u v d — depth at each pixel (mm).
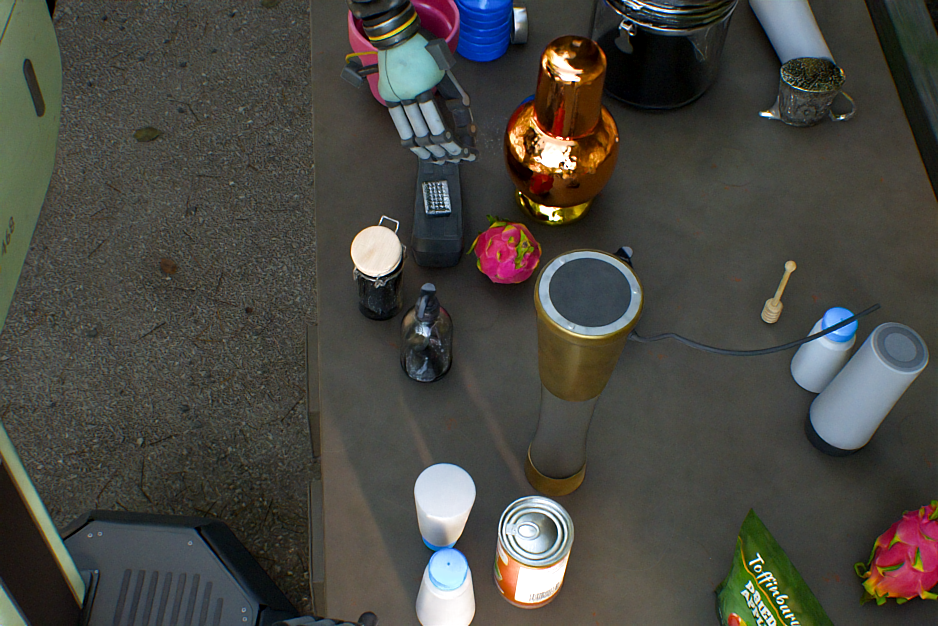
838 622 1380
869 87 1820
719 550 1419
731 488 1462
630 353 1555
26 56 1067
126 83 3037
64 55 3076
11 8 1029
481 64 1808
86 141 2933
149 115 2985
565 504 1441
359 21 1709
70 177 2874
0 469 1639
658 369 1545
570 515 1434
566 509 1437
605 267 1197
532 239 1555
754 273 1630
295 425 2558
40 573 1829
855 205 1700
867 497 1464
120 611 2064
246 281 2743
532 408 1506
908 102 3054
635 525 1431
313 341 1892
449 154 1484
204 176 2894
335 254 1615
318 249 1618
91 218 2814
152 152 2925
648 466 1472
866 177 1728
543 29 1852
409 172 1694
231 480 2482
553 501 1320
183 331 2666
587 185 1566
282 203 2863
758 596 1261
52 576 1885
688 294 1607
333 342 1543
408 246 1627
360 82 1491
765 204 1693
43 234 2784
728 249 1649
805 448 1495
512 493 1445
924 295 1625
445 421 1491
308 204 2865
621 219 1668
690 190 1700
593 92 1484
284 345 2659
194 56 3095
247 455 2516
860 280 1633
